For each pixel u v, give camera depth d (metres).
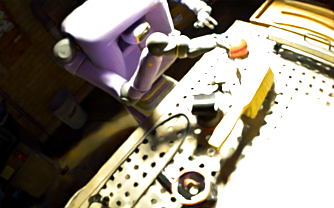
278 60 0.679
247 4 2.489
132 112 1.345
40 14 1.445
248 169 0.505
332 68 0.570
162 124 0.735
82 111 2.118
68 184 1.727
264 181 0.452
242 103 0.542
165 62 1.038
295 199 0.392
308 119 0.496
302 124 0.495
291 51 0.682
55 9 1.744
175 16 2.163
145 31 0.798
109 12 0.730
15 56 1.538
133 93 0.772
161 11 0.838
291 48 0.690
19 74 1.727
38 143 1.764
